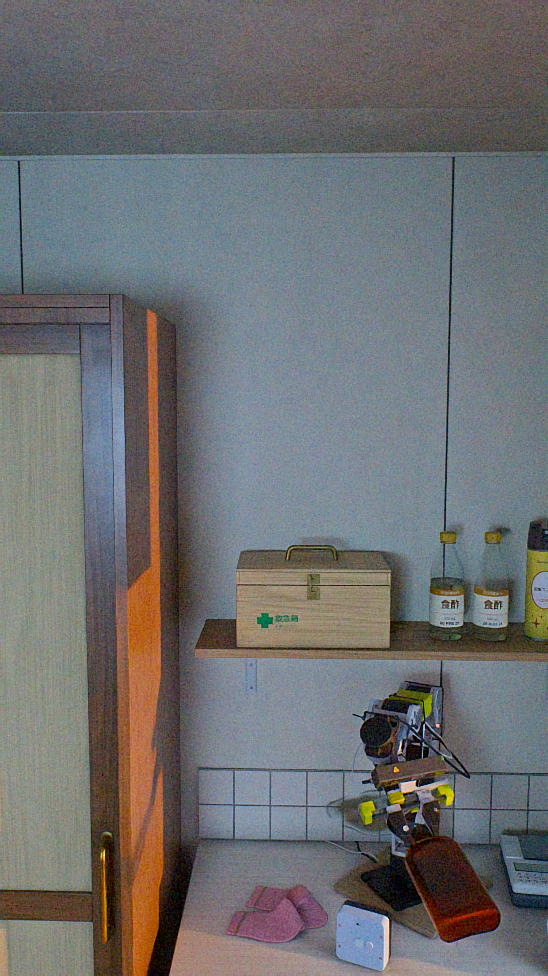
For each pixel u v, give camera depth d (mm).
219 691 1865
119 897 1381
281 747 1874
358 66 1274
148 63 1264
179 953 1506
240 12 1095
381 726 1438
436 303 1760
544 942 1538
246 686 1856
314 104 1440
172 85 1353
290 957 1496
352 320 1770
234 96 1402
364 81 1335
